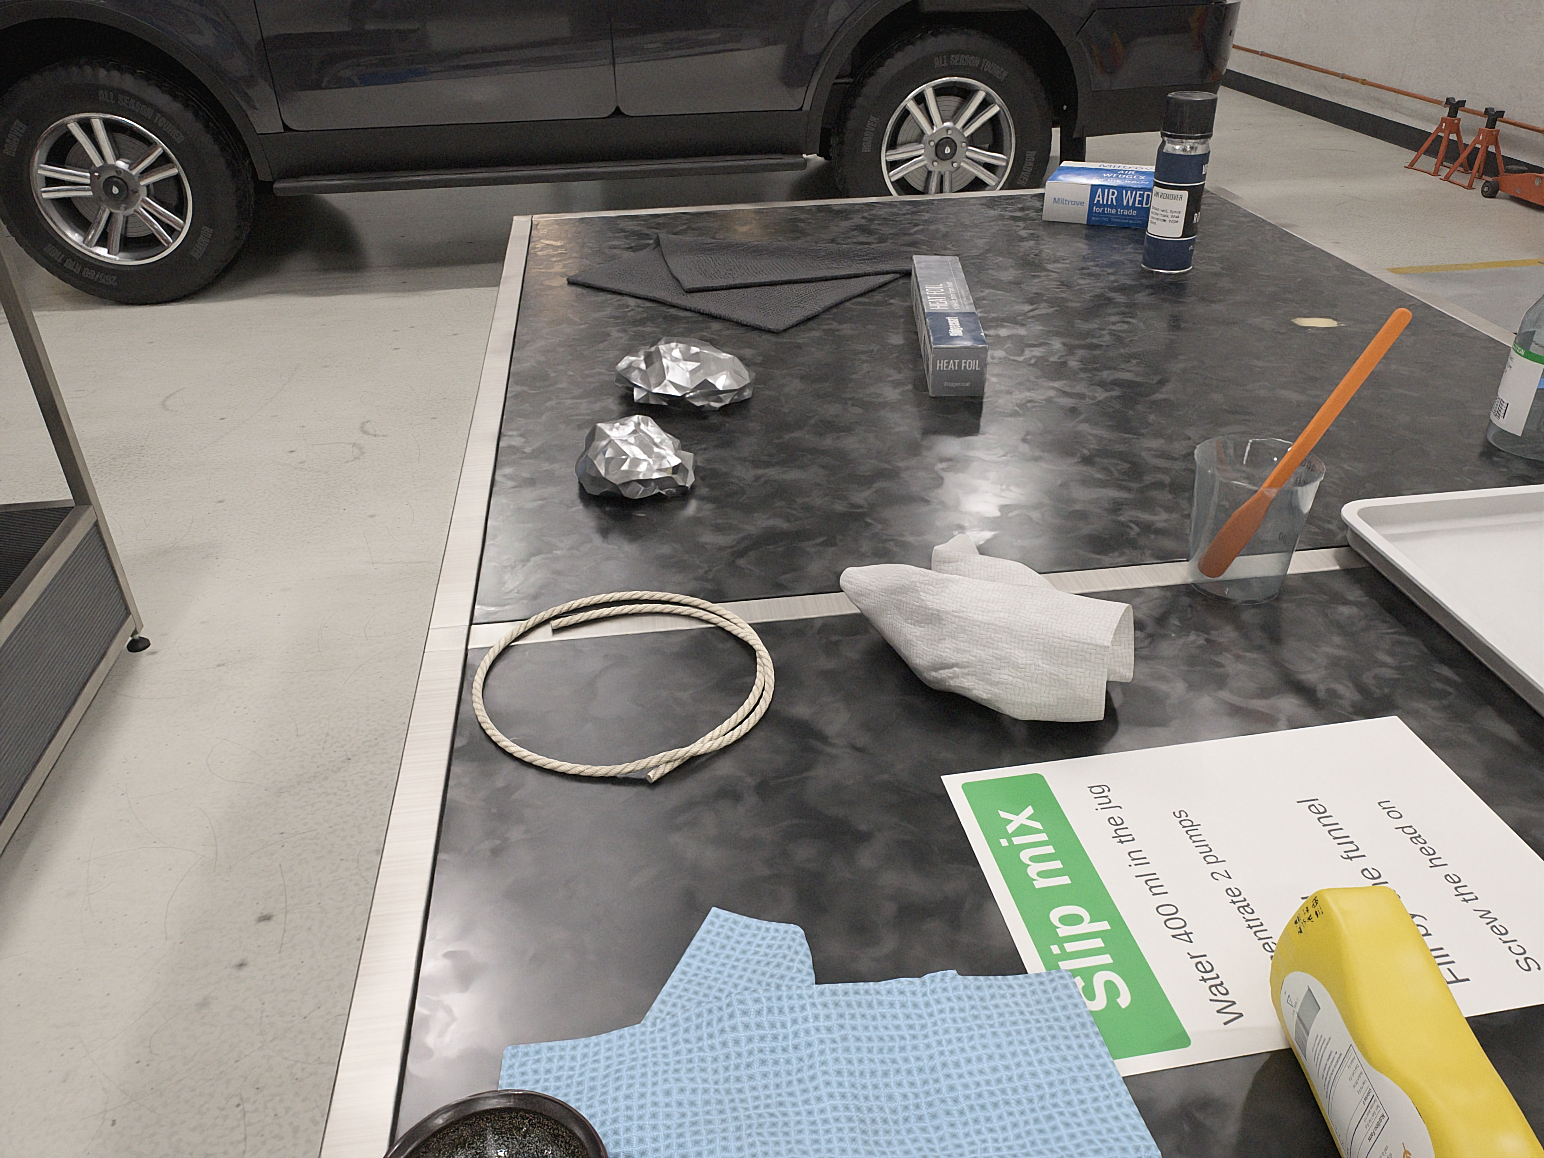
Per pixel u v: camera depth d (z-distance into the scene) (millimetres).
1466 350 1284
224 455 3052
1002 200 1884
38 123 3775
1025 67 4119
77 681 2026
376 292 4213
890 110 4117
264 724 2083
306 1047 1509
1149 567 904
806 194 5349
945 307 1270
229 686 2183
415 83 3846
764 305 1444
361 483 2898
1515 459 1052
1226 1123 506
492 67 3854
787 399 1199
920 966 581
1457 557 901
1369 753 712
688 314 1432
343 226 5007
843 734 737
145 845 1828
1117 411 1159
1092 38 4063
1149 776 697
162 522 2741
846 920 607
